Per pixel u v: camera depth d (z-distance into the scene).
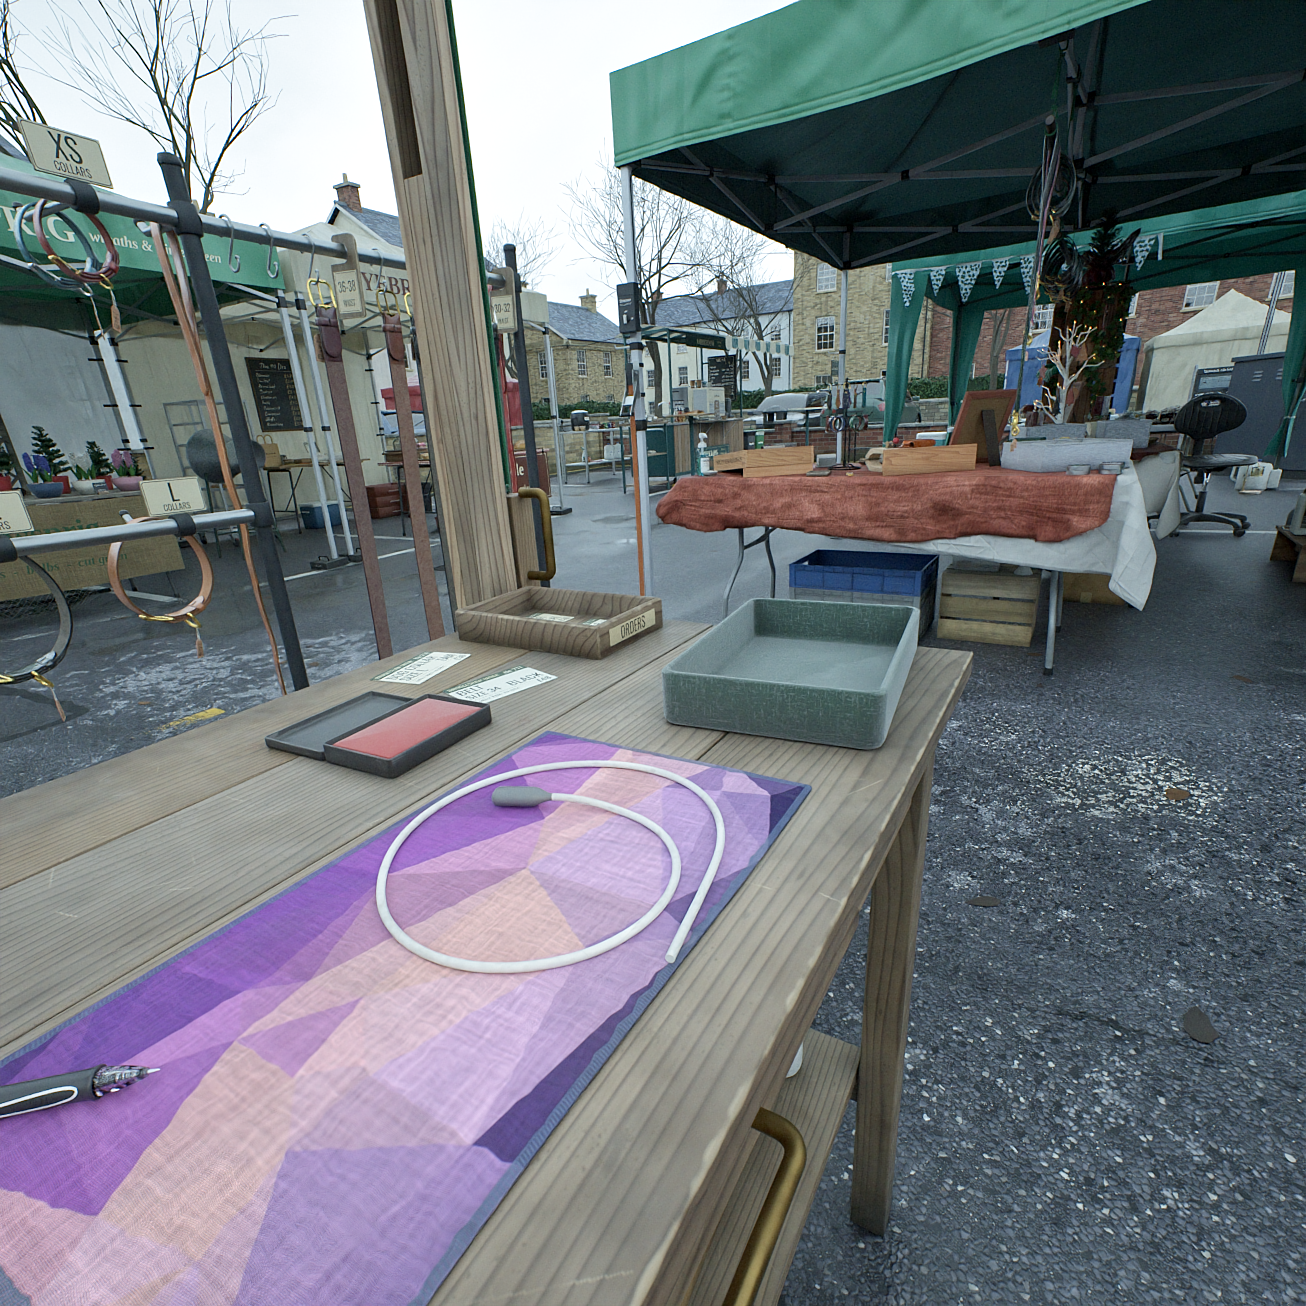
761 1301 0.632
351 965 0.321
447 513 0.892
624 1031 0.278
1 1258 0.217
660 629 0.812
